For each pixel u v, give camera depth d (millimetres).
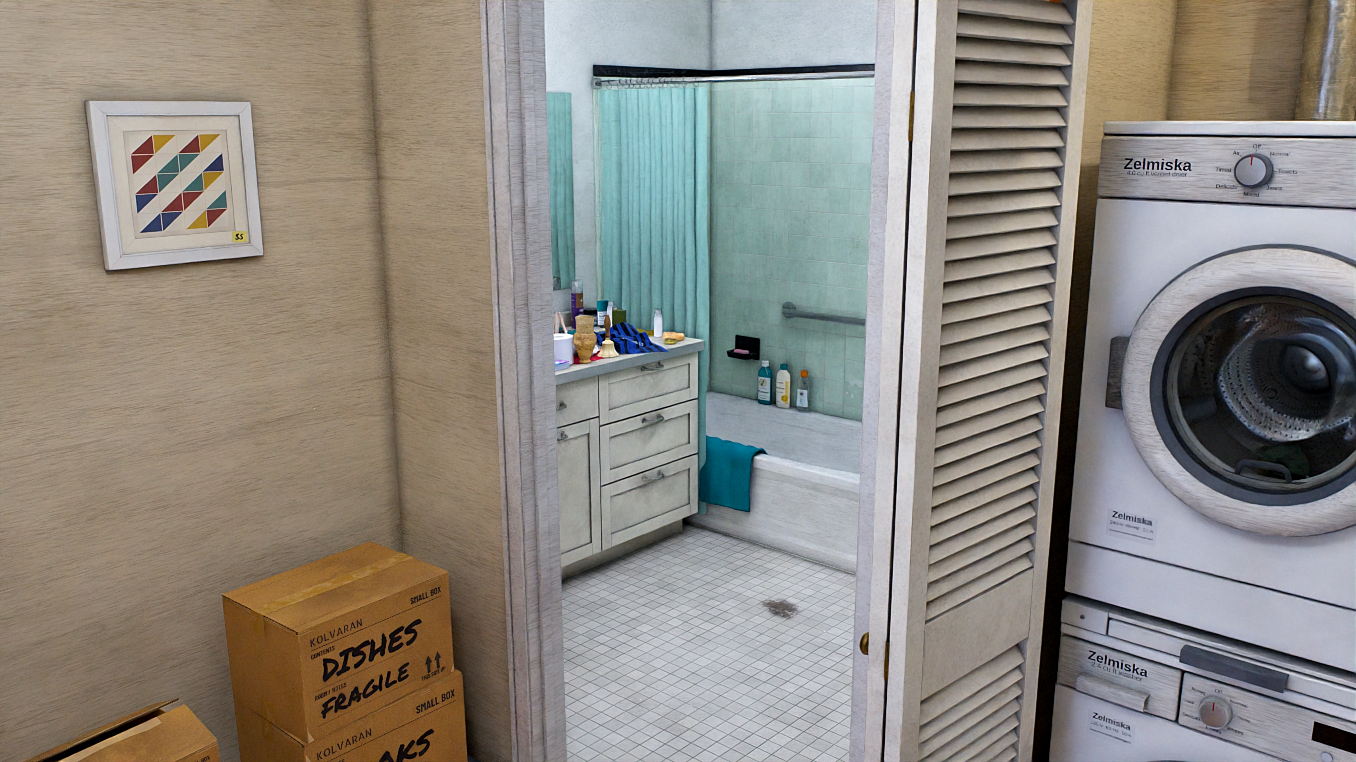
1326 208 1600
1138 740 1937
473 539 2706
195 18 2314
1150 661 1900
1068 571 1971
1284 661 1754
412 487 2847
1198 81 2300
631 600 4076
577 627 3859
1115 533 1898
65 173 2170
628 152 4652
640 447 4352
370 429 2802
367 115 2658
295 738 2328
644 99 4530
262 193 2487
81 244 2213
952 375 1496
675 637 3783
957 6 1347
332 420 2714
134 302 2310
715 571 4335
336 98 2589
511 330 2443
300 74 2512
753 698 3382
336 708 2348
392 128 2628
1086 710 1994
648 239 4656
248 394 2536
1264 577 1747
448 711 2591
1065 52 1563
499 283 2442
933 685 1587
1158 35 2243
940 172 1382
